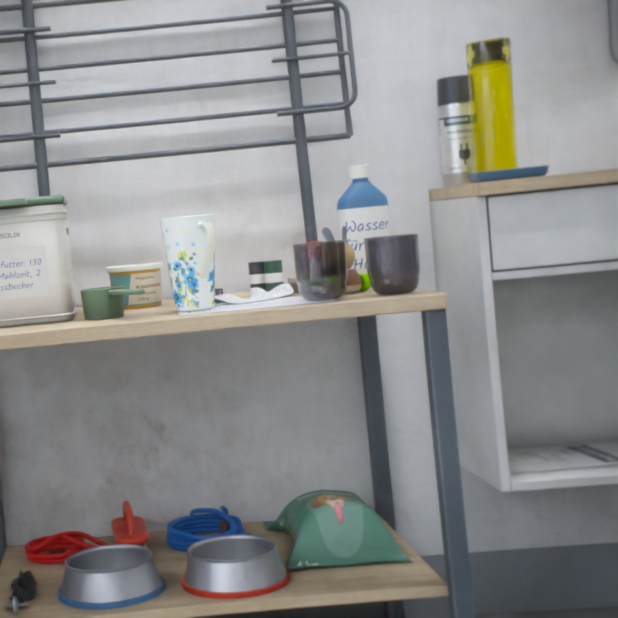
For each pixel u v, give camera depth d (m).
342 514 1.957
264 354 2.237
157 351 2.234
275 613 2.261
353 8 2.207
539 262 1.958
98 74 2.206
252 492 2.250
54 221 1.851
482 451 2.054
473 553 2.261
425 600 2.264
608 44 2.217
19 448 2.239
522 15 2.212
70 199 2.217
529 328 2.233
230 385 2.239
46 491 2.244
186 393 2.238
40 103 2.140
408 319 2.237
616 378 2.240
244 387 2.239
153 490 2.247
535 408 2.241
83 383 2.235
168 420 2.241
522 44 2.215
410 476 2.252
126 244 2.223
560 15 2.213
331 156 2.220
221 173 2.219
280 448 2.246
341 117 2.217
